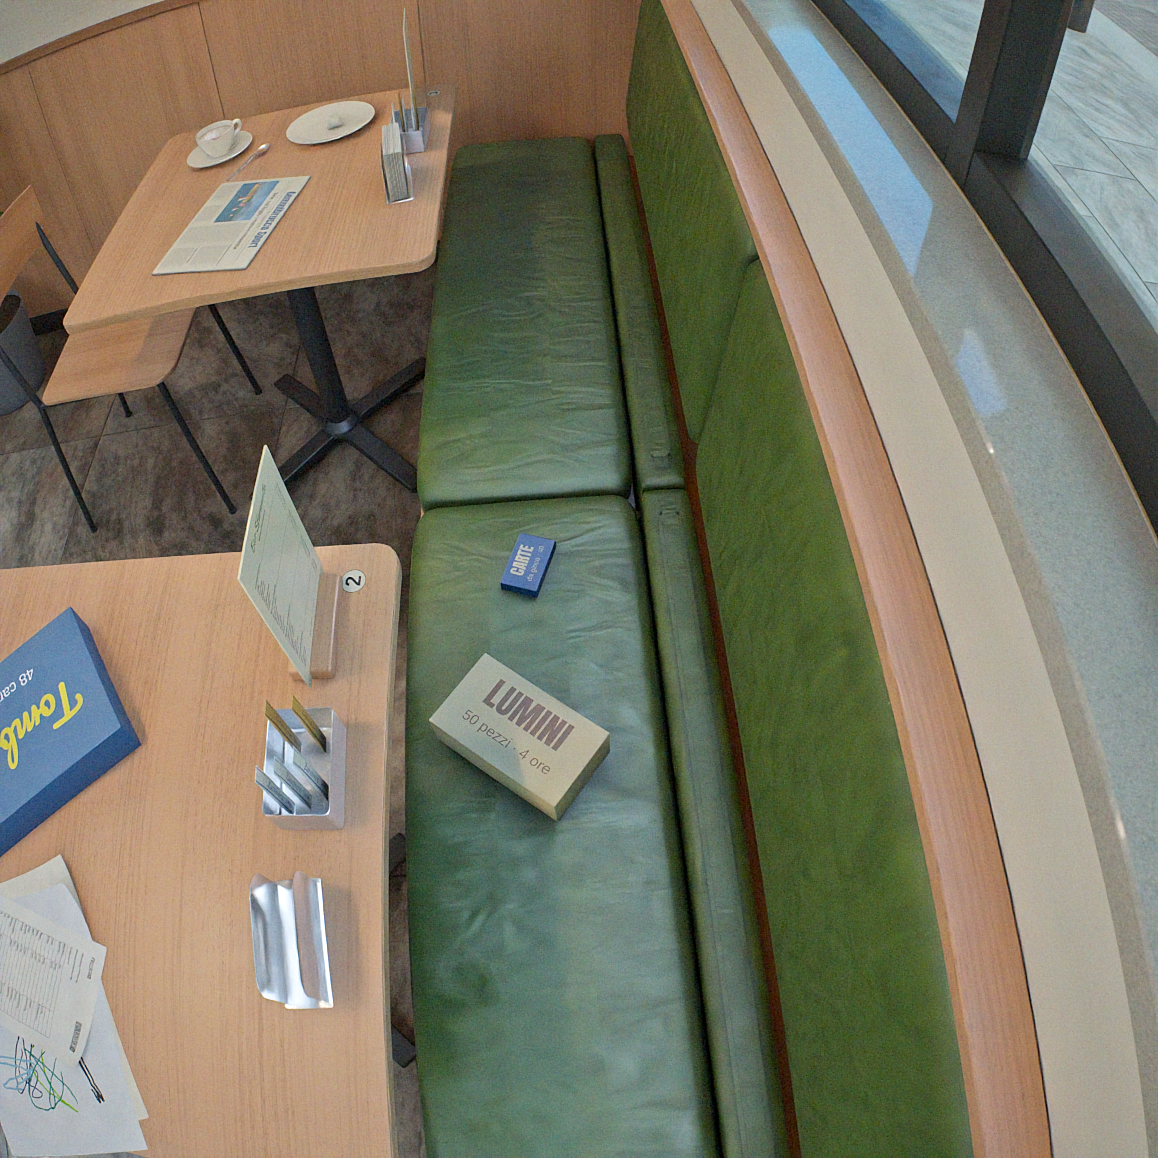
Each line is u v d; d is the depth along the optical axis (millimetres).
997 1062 444
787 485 866
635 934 995
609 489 1386
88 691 771
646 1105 873
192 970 671
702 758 1128
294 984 675
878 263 680
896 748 646
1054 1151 405
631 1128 856
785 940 862
